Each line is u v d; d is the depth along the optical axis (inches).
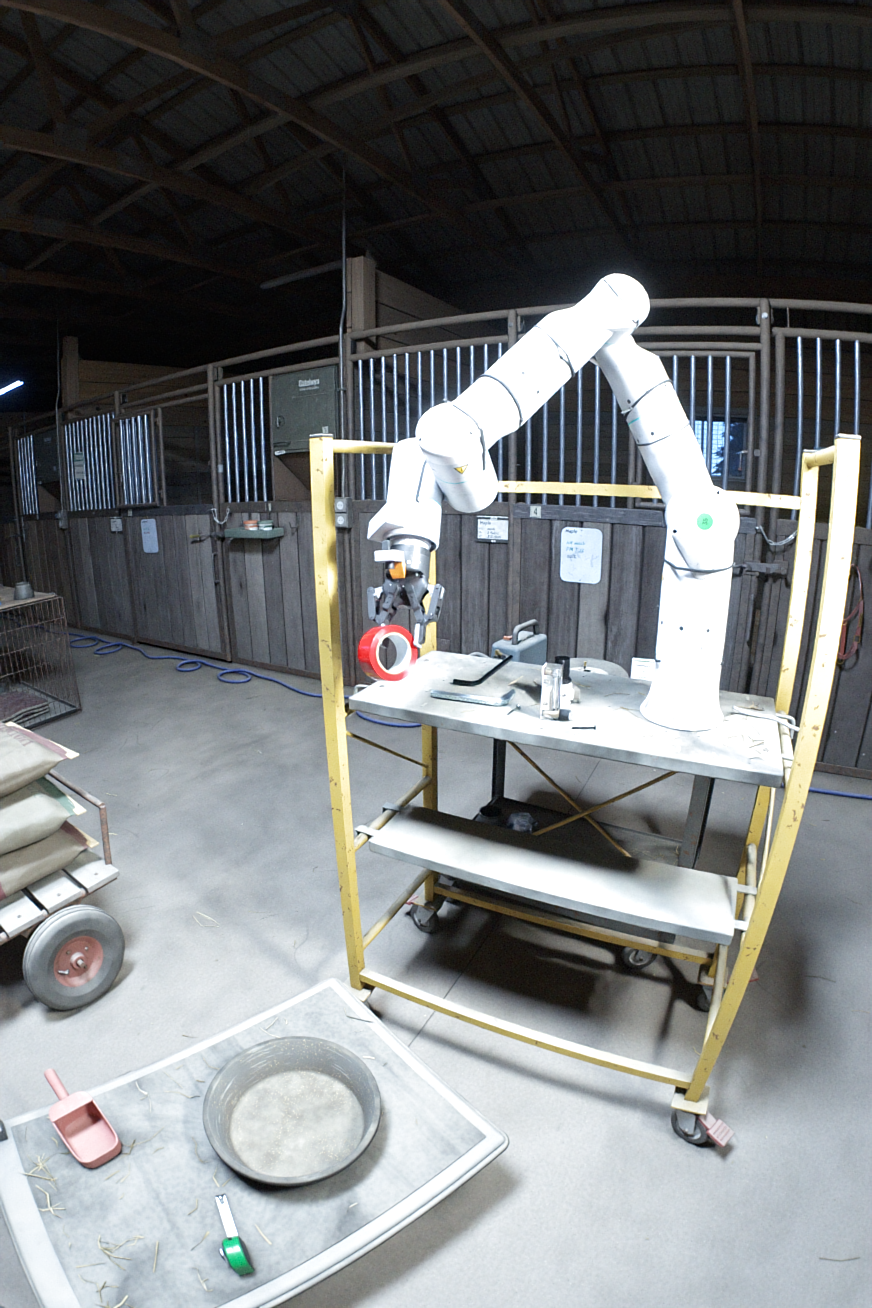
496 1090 49.40
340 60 132.00
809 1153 37.02
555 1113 46.40
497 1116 46.52
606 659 121.87
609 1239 33.42
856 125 110.86
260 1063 41.38
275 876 82.77
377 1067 43.60
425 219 177.51
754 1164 37.57
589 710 44.25
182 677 168.45
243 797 104.36
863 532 92.44
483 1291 29.97
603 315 34.62
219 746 124.59
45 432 210.62
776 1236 30.00
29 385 380.68
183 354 349.98
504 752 88.37
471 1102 48.18
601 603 119.29
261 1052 41.56
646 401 38.22
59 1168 30.31
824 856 80.64
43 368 387.37
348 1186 32.92
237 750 122.88
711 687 39.89
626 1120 44.76
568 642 125.06
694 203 173.82
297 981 63.47
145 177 120.50
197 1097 39.30
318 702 149.52
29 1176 28.80
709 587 37.65
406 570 39.19
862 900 69.55
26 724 131.75
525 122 153.25
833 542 27.76
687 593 38.27
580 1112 46.24
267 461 309.12
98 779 108.54
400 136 136.42
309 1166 34.14
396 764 117.30
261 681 164.91
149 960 64.72
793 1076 45.87
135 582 195.03
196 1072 41.71
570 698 45.16
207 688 159.49
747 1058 49.31
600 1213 35.93
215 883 80.49
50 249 161.22
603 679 50.84
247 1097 39.63
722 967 49.71
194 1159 33.75
